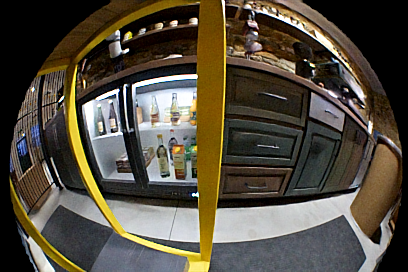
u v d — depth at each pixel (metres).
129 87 0.407
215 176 0.184
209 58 0.100
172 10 0.278
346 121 0.416
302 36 0.320
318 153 0.584
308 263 0.385
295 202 0.852
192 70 0.389
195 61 0.358
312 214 0.707
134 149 0.581
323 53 0.367
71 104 0.152
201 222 0.250
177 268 0.281
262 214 0.776
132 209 0.780
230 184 0.715
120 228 0.438
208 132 0.151
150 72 0.380
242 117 0.532
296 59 0.614
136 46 0.533
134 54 0.652
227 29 0.434
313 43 0.321
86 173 0.271
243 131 0.555
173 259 0.307
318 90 0.354
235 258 0.513
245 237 0.628
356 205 0.503
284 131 0.533
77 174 0.672
